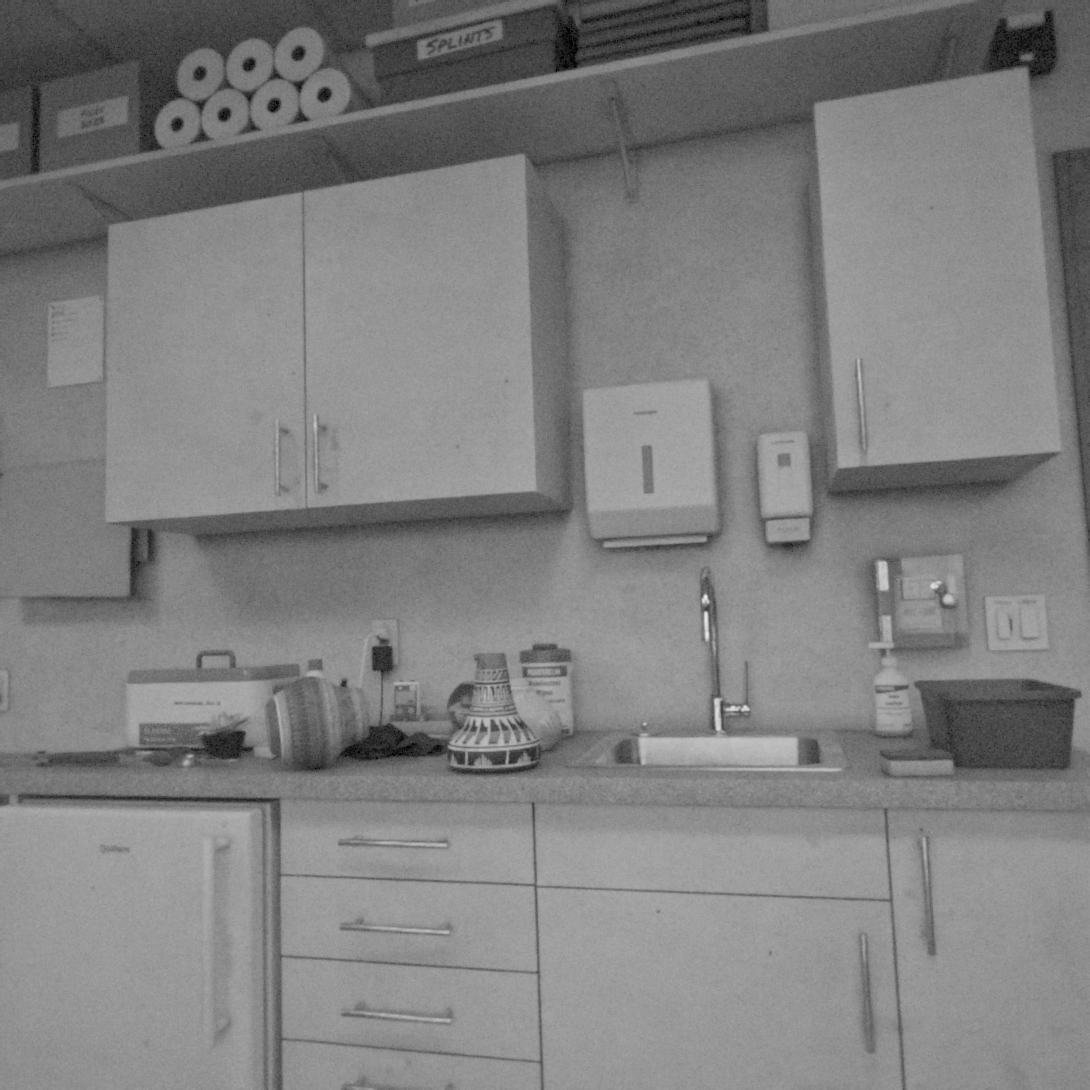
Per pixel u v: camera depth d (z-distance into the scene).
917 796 1.311
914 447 1.624
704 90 1.921
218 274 2.032
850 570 1.950
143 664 2.387
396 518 2.154
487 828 1.513
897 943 1.339
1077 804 1.258
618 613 2.073
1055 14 1.934
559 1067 1.451
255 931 1.547
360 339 1.927
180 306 2.051
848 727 1.926
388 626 2.210
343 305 1.944
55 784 1.692
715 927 1.406
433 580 2.195
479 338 1.857
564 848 1.477
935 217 1.646
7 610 2.513
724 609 2.012
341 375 1.932
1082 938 1.278
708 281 2.081
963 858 1.325
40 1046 1.617
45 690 2.460
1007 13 1.959
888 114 1.682
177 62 2.400
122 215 2.385
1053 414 1.570
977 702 1.399
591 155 2.171
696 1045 1.400
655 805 1.445
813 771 1.425
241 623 2.321
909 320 1.643
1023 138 1.618
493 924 1.497
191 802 1.652
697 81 1.888
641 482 1.950
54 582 2.365
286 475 1.946
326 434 1.930
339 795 1.543
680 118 2.025
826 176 1.702
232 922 1.539
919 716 1.892
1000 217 1.617
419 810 1.546
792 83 1.907
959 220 1.635
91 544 2.351
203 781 1.612
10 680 2.492
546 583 2.122
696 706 2.011
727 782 1.381
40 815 1.656
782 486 1.908
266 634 2.300
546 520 2.134
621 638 2.066
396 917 1.541
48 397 2.536
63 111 2.214
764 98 1.958
